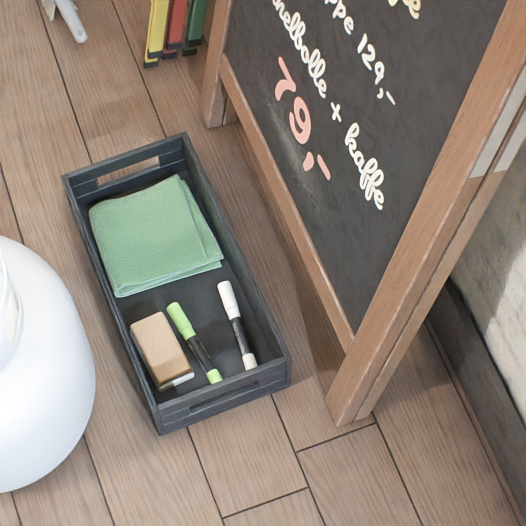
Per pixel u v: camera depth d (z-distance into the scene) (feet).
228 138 5.675
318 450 4.884
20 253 4.319
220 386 4.681
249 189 5.528
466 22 3.026
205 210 5.427
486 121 3.032
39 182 5.555
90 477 4.823
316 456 4.870
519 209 3.857
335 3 3.833
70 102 5.810
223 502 4.770
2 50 5.975
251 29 4.726
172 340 4.988
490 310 4.518
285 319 5.189
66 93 5.822
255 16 4.637
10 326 4.122
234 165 5.596
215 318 5.162
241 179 5.556
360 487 4.800
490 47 2.906
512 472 4.675
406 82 3.479
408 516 4.734
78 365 4.299
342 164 4.151
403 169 3.664
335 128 4.127
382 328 4.123
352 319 4.448
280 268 5.317
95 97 5.807
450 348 5.002
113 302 4.868
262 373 4.744
